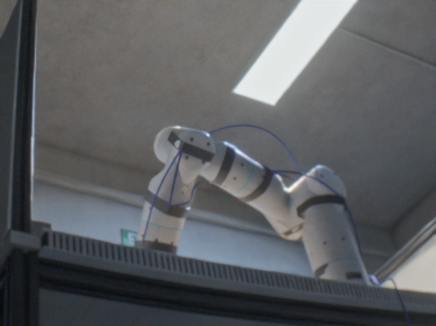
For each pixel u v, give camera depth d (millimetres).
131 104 3837
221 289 1310
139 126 3946
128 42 3577
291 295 1345
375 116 4134
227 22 3571
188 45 3632
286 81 3808
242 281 1301
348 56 3809
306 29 3603
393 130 4235
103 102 3805
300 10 3524
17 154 1338
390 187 4594
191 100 3869
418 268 2651
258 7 3536
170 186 1629
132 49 3607
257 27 3612
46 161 3865
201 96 3859
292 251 4250
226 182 1750
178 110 3904
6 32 1794
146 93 3800
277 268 4063
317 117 4073
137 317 1364
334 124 4129
